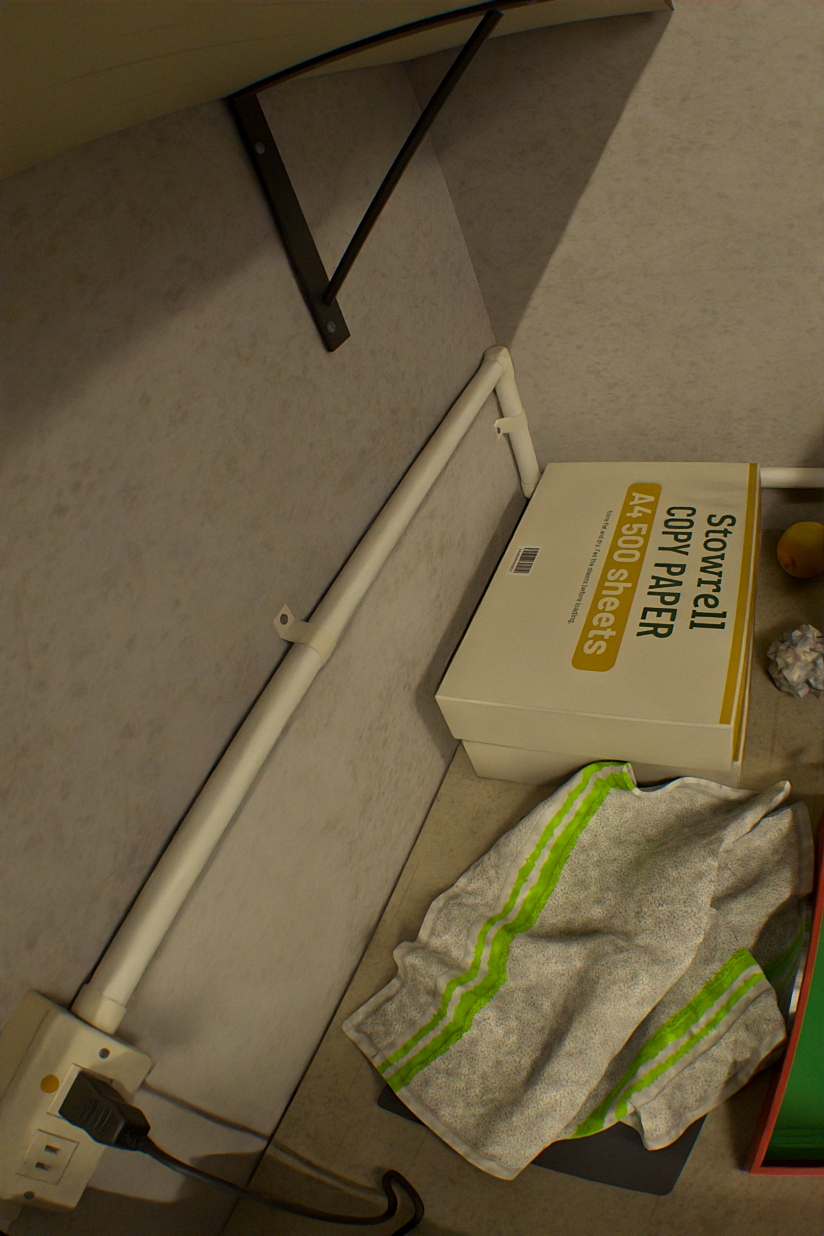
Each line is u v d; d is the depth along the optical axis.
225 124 0.322
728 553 0.525
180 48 0.148
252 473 0.373
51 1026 0.213
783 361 0.556
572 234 0.556
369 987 0.449
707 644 0.466
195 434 0.333
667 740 0.442
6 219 0.218
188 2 0.105
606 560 0.563
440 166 0.550
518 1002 0.396
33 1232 0.177
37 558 0.255
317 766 0.431
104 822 0.284
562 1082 0.326
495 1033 0.380
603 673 0.477
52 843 0.256
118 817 0.292
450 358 0.577
